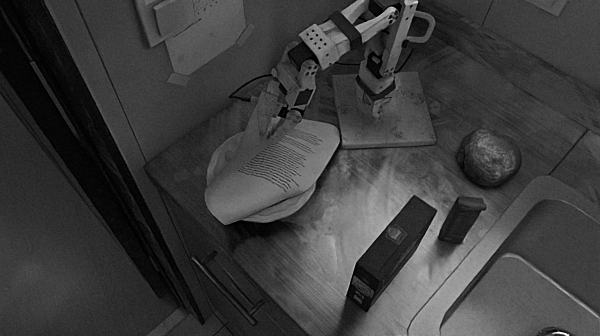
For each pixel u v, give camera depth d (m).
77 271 1.667
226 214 0.706
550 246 0.884
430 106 0.912
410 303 0.705
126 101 0.724
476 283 0.926
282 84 0.691
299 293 0.713
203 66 0.803
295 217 0.782
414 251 0.735
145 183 0.883
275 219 0.742
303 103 0.692
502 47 0.913
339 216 0.783
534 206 0.809
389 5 0.662
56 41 0.574
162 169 0.832
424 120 0.874
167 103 0.794
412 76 0.933
